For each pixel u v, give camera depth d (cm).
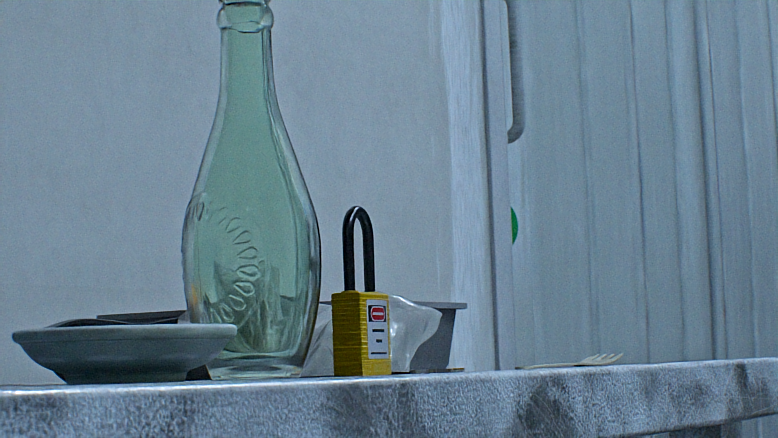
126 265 158.0
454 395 73.9
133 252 159.0
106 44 157.8
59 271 150.0
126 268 157.9
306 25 187.0
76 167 153.0
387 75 200.9
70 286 151.1
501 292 219.4
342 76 192.5
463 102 216.0
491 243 219.4
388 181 199.2
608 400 87.6
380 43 200.1
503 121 223.7
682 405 96.4
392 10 203.1
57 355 67.3
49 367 68.8
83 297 152.5
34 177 148.1
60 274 150.1
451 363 208.4
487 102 220.9
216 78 172.2
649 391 92.4
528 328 256.2
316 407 64.8
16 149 146.4
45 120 149.9
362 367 83.7
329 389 65.7
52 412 52.3
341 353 84.1
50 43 151.1
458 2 217.1
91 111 155.4
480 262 216.4
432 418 72.2
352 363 83.9
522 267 256.1
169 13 166.4
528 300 256.9
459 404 74.2
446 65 213.0
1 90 145.3
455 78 214.7
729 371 103.5
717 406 101.3
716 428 109.0
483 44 221.7
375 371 84.7
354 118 193.9
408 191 202.9
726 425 109.4
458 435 74.0
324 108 188.8
